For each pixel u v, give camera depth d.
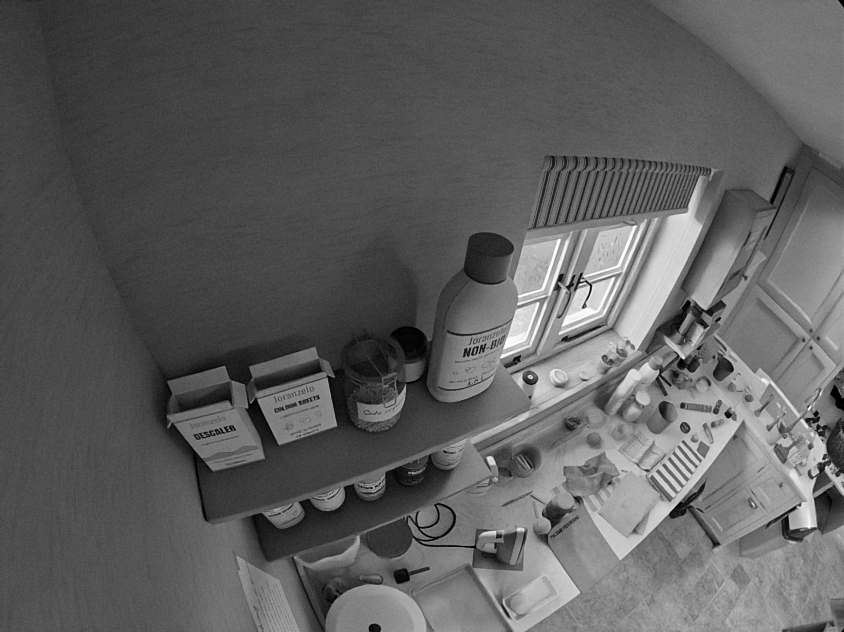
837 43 0.143
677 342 1.399
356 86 0.362
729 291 1.322
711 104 0.646
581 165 0.654
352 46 0.326
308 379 0.462
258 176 0.381
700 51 0.510
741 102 0.702
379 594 0.774
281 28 0.279
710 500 1.734
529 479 1.296
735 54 0.442
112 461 0.246
